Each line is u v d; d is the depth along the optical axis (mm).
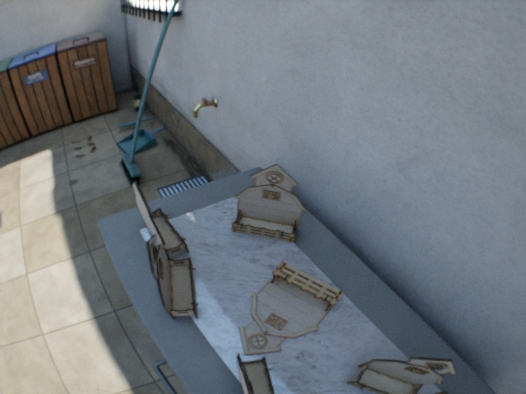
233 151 1378
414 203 653
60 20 1795
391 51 518
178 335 598
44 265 1258
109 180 1759
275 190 747
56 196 1622
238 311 658
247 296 689
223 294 689
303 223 874
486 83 384
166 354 559
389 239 772
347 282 732
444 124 503
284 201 772
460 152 498
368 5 490
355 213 854
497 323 512
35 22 1654
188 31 1234
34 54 1670
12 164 1828
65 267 1272
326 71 701
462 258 577
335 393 506
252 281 722
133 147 1651
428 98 506
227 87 1165
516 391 439
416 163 605
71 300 1145
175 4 1121
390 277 823
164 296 572
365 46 564
